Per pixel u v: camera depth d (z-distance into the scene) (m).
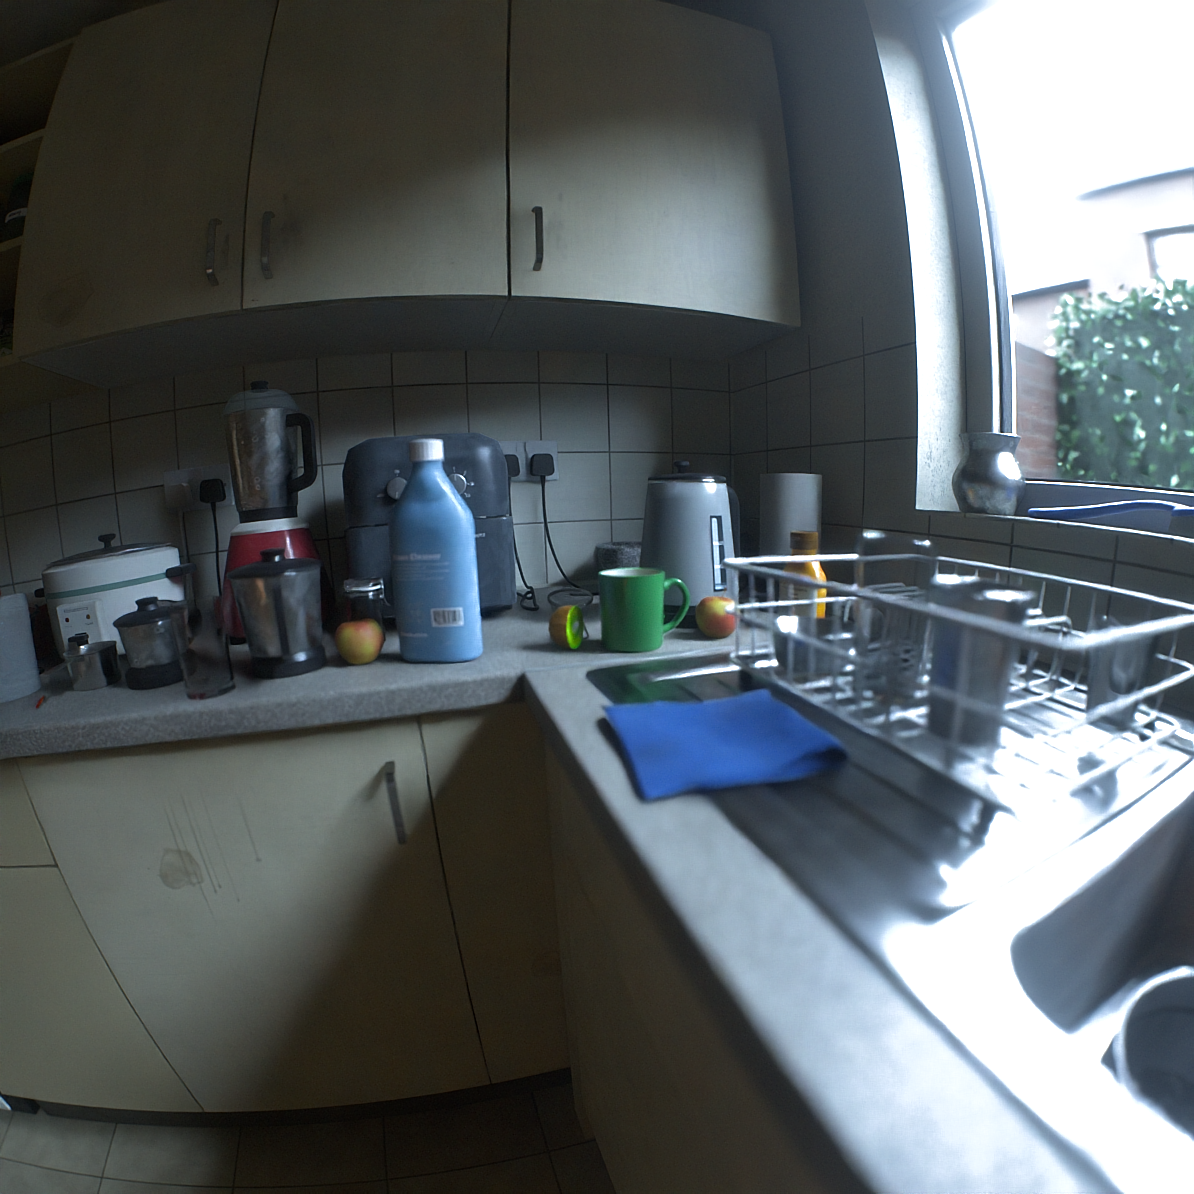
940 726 0.359
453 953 0.728
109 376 0.768
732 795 0.347
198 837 0.582
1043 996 0.246
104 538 0.736
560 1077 0.952
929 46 0.546
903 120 0.602
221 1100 0.686
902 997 0.186
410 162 0.649
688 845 0.303
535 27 0.613
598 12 0.625
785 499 0.912
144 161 0.514
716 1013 0.220
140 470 0.905
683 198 0.778
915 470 0.771
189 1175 0.647
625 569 0.727
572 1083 0.876
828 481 0.971
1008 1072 0.138
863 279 0.776
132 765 0.537
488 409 1.088
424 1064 0.773
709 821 0.326
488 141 0.669
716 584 0.799
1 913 0.508
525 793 0.693
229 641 0.831
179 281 0.602
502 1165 0.784
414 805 0.654
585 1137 0.839
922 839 0.294
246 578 0.577
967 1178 0.108
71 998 0.567
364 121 0.605
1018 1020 0.159
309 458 0.792
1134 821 0.262
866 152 0.673
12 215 0.486
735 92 0.735
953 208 0.666
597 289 0.788
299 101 0.562
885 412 0.806
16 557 0.849
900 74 0.575
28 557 0.860
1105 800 0.301
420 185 0.666
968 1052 0.153
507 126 0.683
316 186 0.621
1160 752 0.348
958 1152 0.118
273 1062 0.694
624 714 0.469
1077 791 0.318
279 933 0.644
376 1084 0.760
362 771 0.624
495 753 0.667
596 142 0.712
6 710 0.515
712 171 0.774
